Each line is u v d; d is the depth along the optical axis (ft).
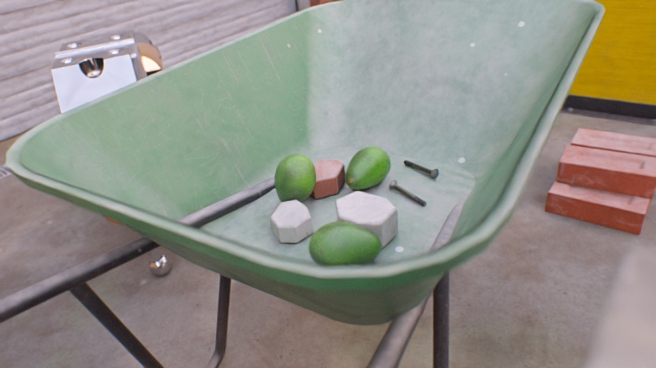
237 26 10.130
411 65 3.235
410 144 3.033
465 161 2.815
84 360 3.286
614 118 5.352
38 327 3.624
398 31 3.372
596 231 3.779
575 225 3.874
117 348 3.343
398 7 3.438
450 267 1.035
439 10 3.269
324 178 2.641
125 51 3.527
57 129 2.075
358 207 2.291
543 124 1.488
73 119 2.145
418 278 1.020
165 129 2.478
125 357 3.264
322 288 1.033
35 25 7.107
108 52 3.558
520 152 1.426
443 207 2.485
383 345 1.548
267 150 2.979
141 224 1.313
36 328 3.617
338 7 3.603
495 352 2.934
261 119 2.985
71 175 2.002
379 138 3.153
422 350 3.013
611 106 5.407
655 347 0.500
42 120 7.529
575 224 3.884
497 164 2.612
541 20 2.896
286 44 3.268
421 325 3.186
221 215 2.585
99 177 2.146
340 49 3.507
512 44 2.946
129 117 2.343
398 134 3.109
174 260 4.132
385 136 3.142
